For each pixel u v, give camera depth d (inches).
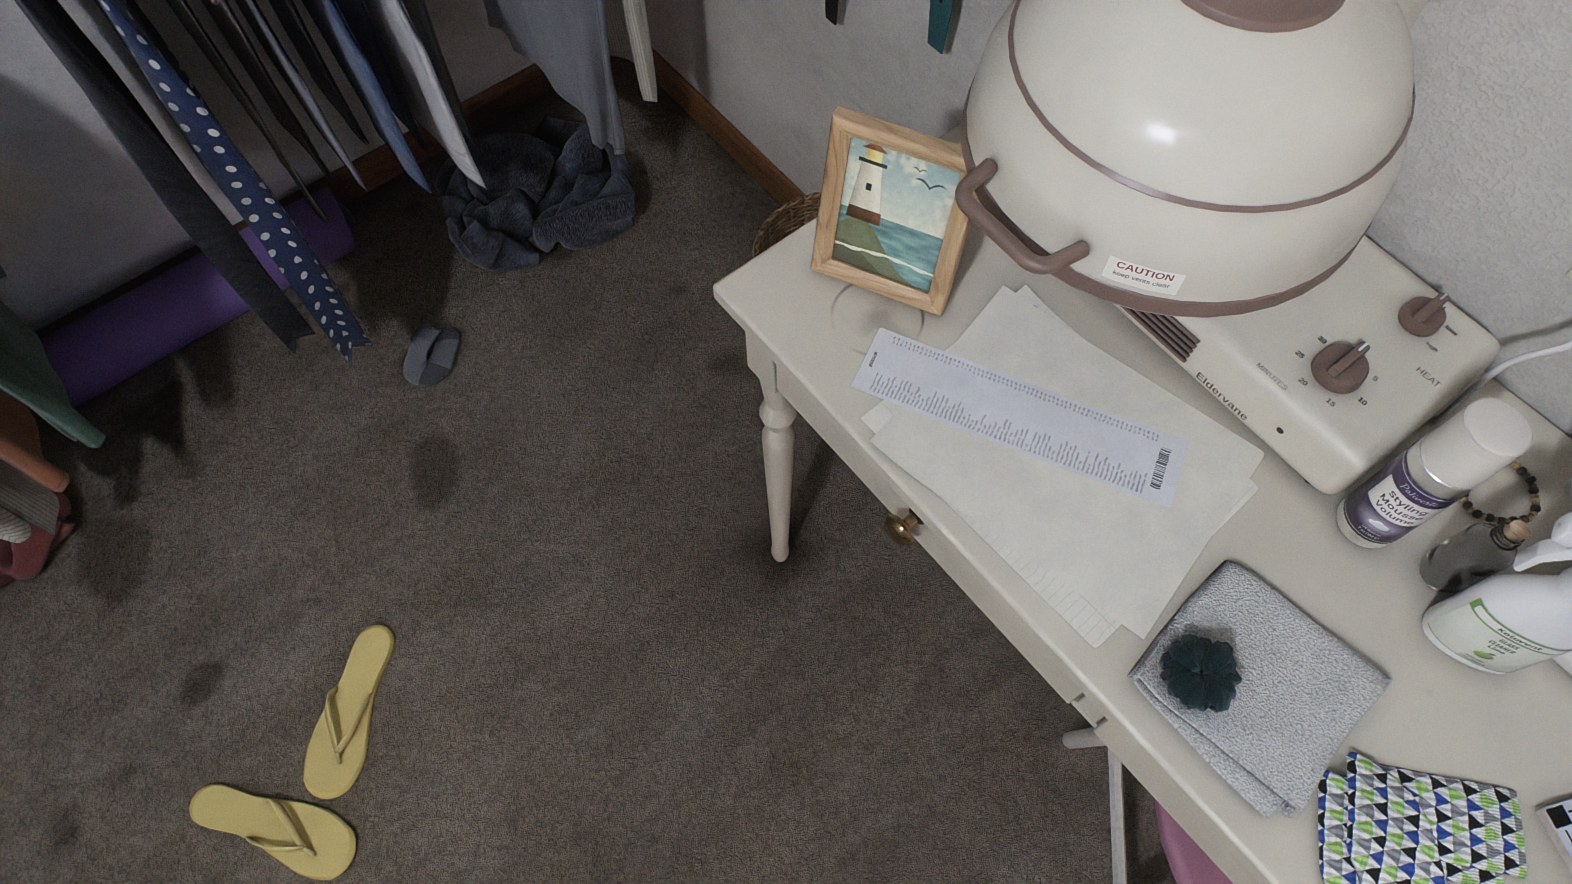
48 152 60.27
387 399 69.19
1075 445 34.71
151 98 61.94
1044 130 25.40
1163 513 33.62
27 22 54.65
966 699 60.08
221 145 44.90
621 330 71.75
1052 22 25.17
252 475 66.59
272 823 56.36
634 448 67.54
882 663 61.04
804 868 55.88
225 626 61.99
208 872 55.73
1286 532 33.37
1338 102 23.33
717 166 78.58
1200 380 35.06
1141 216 24.74
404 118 60.37
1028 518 33.53
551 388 69.60
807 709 59.80
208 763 58.34
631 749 58.74
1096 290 26.95
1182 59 23.33
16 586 63.12
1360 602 32.29
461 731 59.18
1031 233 27.12
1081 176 25.05
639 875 55.71
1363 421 31.91
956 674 60.75
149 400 69.12
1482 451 26.92
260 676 60.61
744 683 60.48
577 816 57.08
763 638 61.72
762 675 60.70
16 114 57.61
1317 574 32.71
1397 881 28.24
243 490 66.10
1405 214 35.81
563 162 74.92
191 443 67.64
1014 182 26.67
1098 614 32.07
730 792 57.68
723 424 68.37
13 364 47.75
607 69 57.58
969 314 37.22
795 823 56.94
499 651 61.33
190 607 62.53
